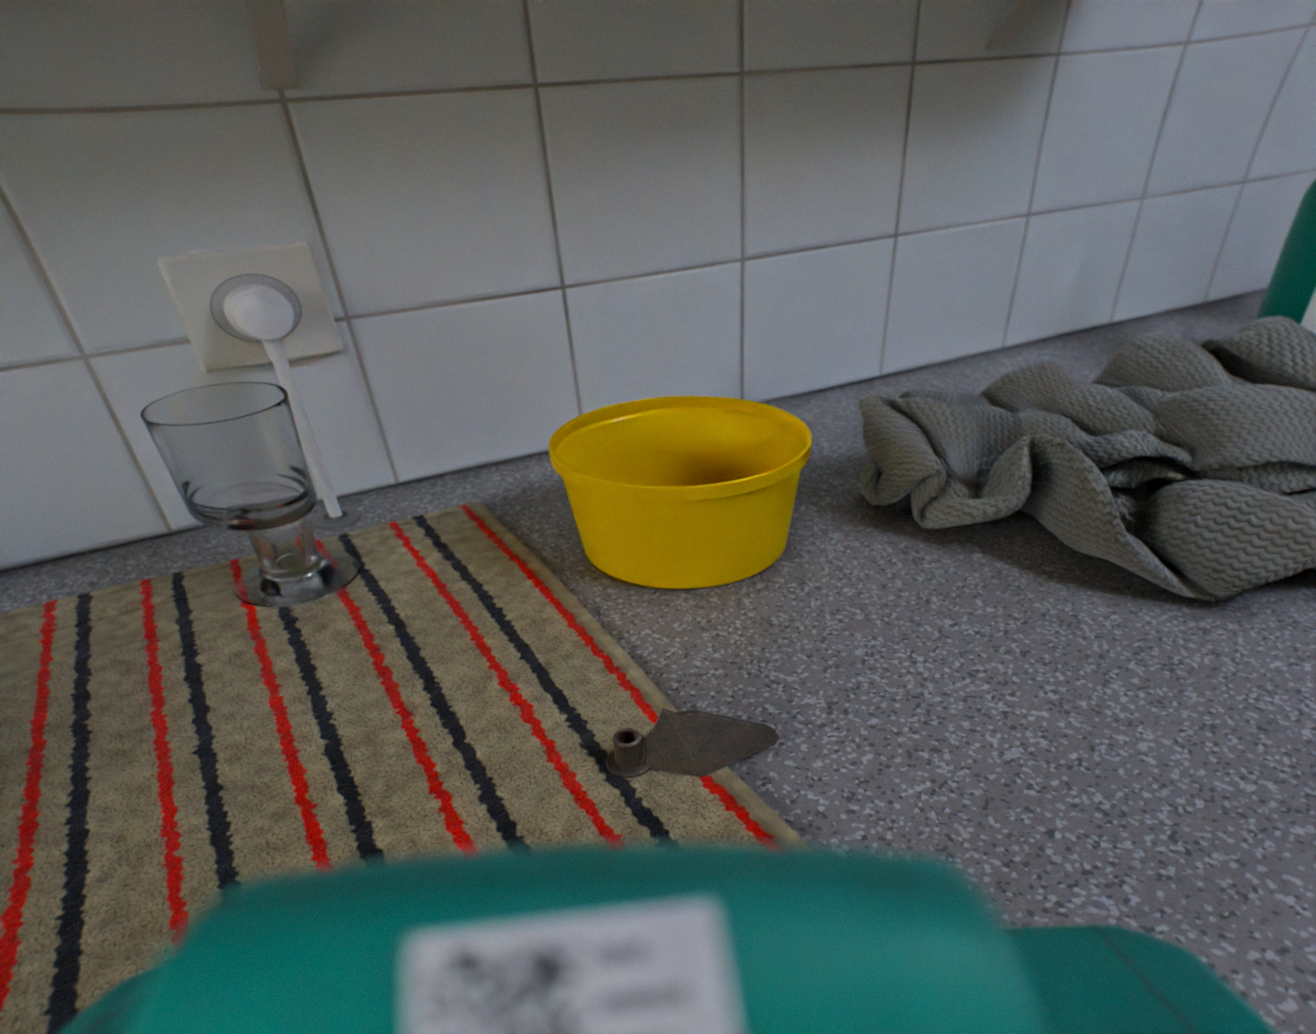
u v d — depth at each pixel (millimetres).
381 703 424
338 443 624
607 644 458
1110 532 471
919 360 844
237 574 544
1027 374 625
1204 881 318
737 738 379
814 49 632
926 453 526
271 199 527
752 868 70
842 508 593
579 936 63
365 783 377
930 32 667
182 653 470
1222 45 808
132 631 492
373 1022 61
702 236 669
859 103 671
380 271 576
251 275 537
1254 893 313
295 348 571
